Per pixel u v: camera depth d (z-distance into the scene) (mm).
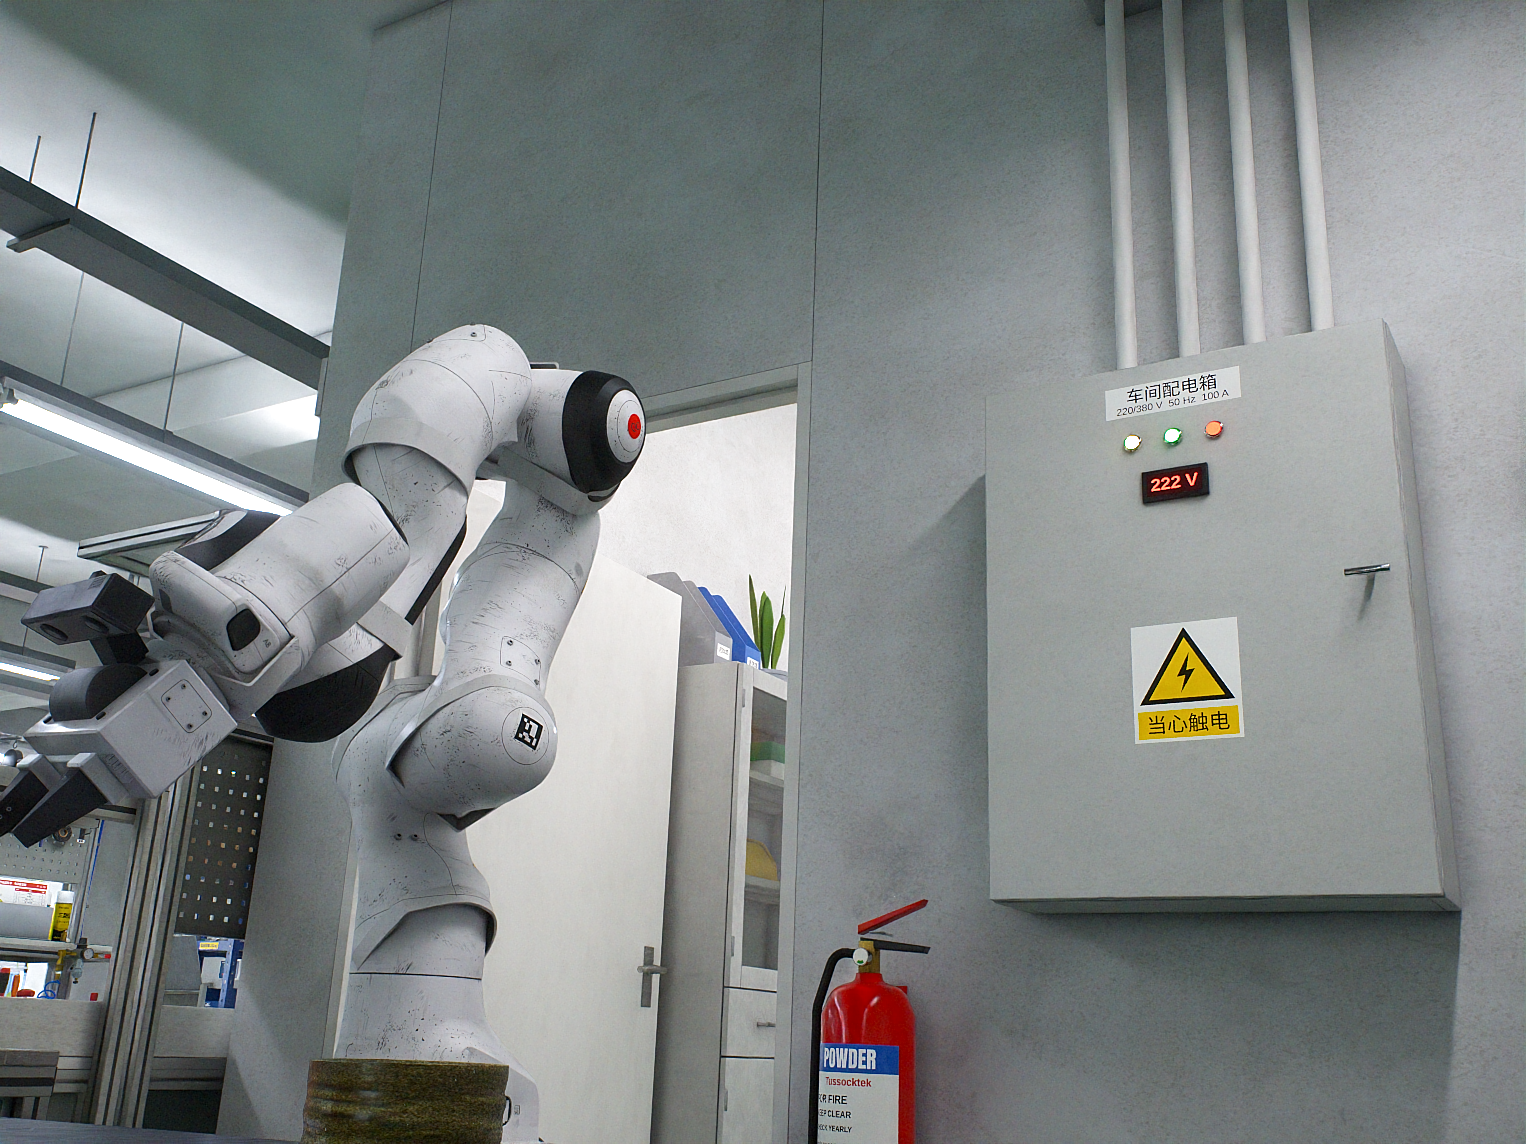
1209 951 2139
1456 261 2243
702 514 4751
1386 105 2371
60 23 3876
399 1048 1187
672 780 4073
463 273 3396
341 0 3739
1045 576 2240
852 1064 2186
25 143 4407
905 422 2664
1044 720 2175
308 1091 593
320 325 5445
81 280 4975
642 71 3282
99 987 12409
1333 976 2047
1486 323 2194
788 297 2885
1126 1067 2152
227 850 3201
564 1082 3478
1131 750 2096
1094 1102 2161
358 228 3642
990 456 2348
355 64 3980
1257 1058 2066
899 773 2470
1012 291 2628
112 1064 2805
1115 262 2456
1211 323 2416
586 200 3256
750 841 4377
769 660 4713
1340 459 2063
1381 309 2280
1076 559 2222
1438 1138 1931
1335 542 2034
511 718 1225
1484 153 2269
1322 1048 2029
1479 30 2329
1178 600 2123
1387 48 2398
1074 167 2636
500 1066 602
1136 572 2168
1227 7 2484
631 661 3932
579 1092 3523
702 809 3996
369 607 1053
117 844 12710
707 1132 3715
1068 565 2226
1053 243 2613
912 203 2797
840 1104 2178
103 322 5497
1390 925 2029
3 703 10874
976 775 2399
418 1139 570
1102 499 2228
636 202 3175
